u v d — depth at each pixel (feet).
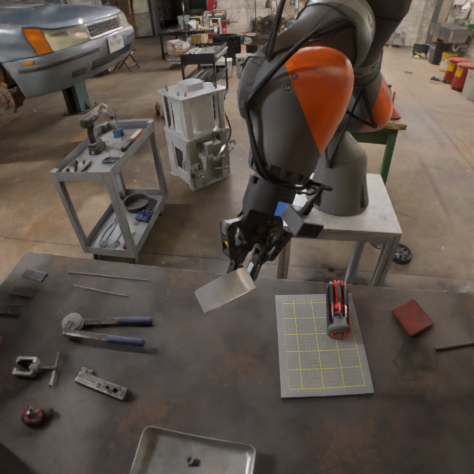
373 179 4.236
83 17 8.292
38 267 3.504
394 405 2.178
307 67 1.276
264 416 2.226
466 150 11.134
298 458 1.980
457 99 15.667
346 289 2.813
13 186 10.987
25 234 8.769
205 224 8.554
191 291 3.148
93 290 3.215
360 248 5.114
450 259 7.073
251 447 1.963
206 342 2.727
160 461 1.974
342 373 2.409
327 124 1.373
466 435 1.952
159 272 3.355
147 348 2.705
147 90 18.137
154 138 7.543
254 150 1.454
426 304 2.820
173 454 2.009
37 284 3.310
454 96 16.053
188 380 2.475
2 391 2.395
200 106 8.467
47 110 17.611
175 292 3.149
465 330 2.565
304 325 2.771
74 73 8.138
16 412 2.262
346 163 3.376
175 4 52.429
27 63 7.358
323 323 2.770
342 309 2.673
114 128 7.668
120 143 7.009
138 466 1.935
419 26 26.378
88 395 2.386
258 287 3.137
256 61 1.406
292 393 2.329
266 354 2.609
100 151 6.723
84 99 16.233
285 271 4.103
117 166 5.969
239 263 1.687
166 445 2.057
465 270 6.779
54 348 2.715
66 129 14.693
